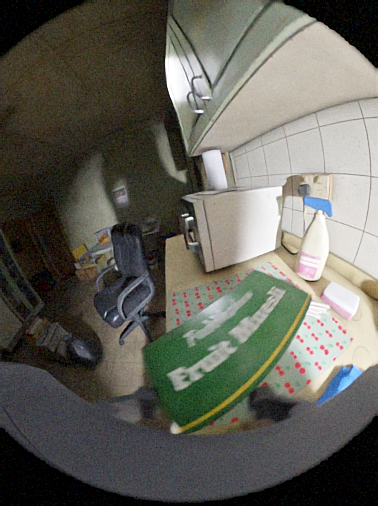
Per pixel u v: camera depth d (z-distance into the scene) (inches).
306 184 11.41
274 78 3.41
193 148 22.34
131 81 27.91
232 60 3.41
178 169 87.17
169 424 13.26
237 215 15.27
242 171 27.61
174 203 96.71
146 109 53.31
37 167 51.54
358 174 4.62
